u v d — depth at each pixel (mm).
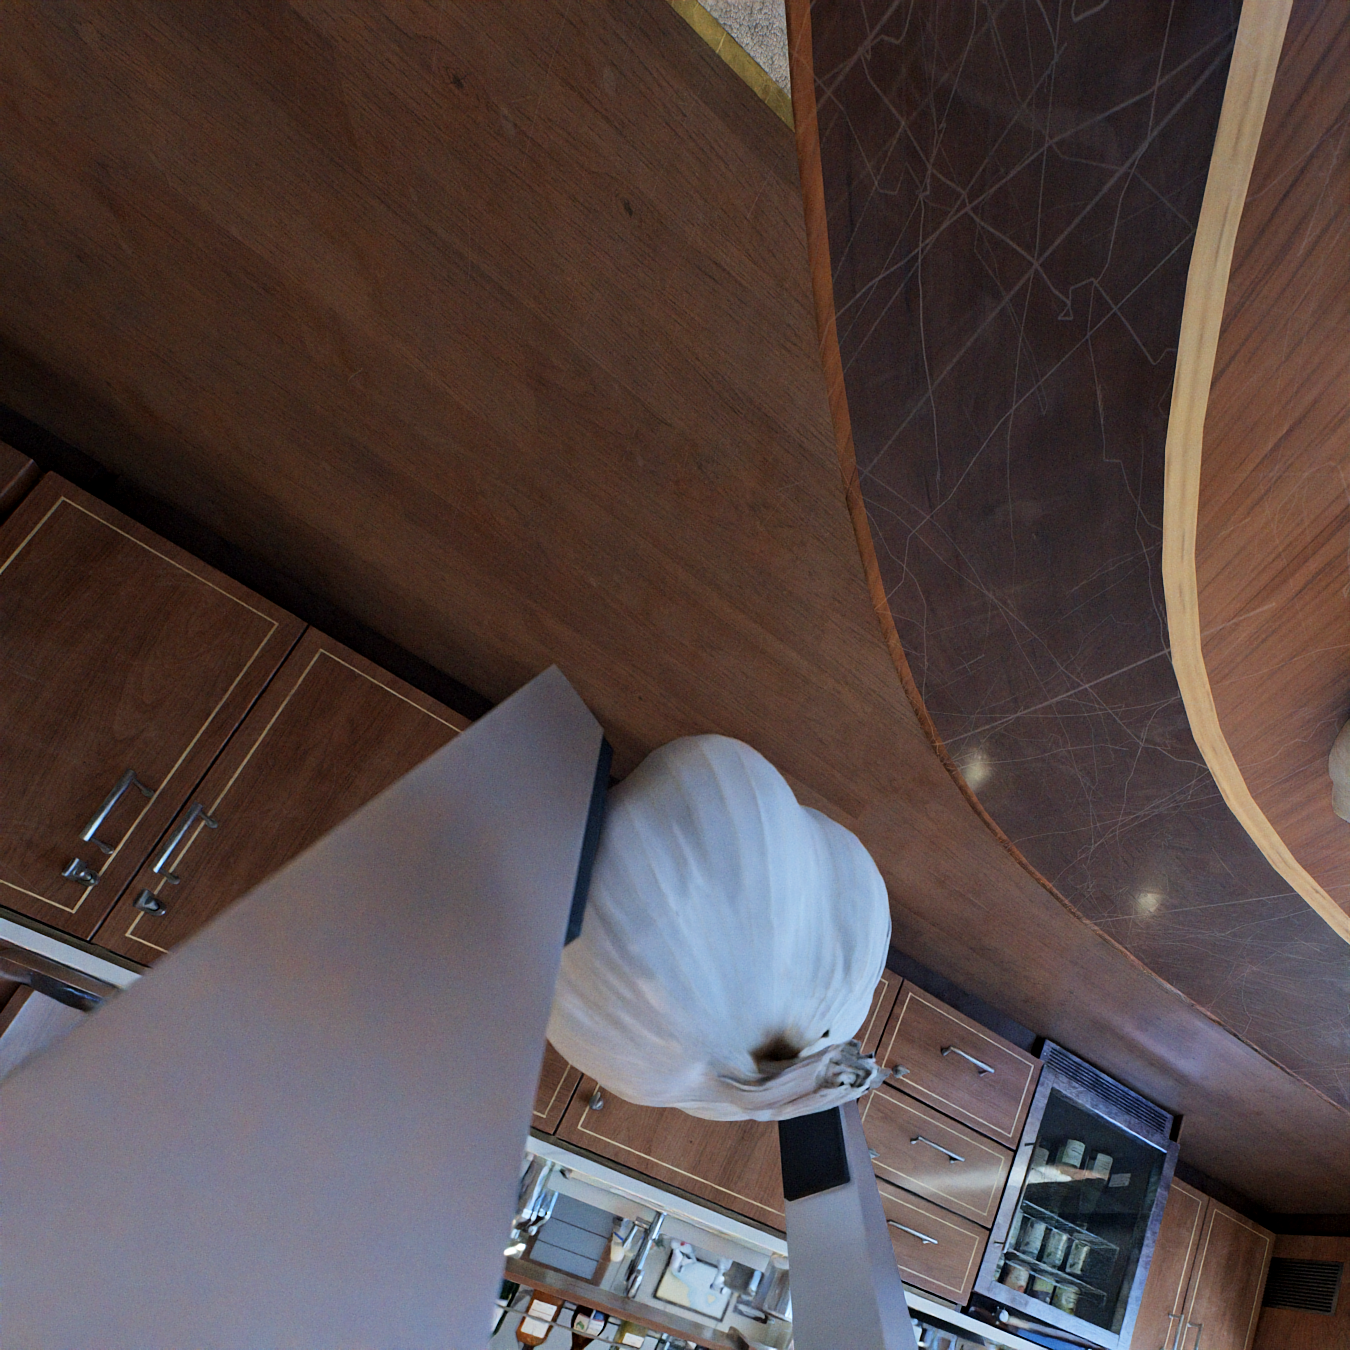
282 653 1020
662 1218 1641
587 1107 1140
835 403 138
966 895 1208
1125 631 157
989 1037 1471
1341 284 101
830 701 922
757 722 1006
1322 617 141
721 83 468
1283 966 242
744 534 753
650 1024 60
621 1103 1162
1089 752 191
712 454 689
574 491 778
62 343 843
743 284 560
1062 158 100
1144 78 92
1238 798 187
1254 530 132
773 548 756
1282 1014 268
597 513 793
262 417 837
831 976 63
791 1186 87
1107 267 108
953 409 131
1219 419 119
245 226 653
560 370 669
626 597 886
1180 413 120
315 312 701
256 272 687
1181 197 99
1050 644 167
